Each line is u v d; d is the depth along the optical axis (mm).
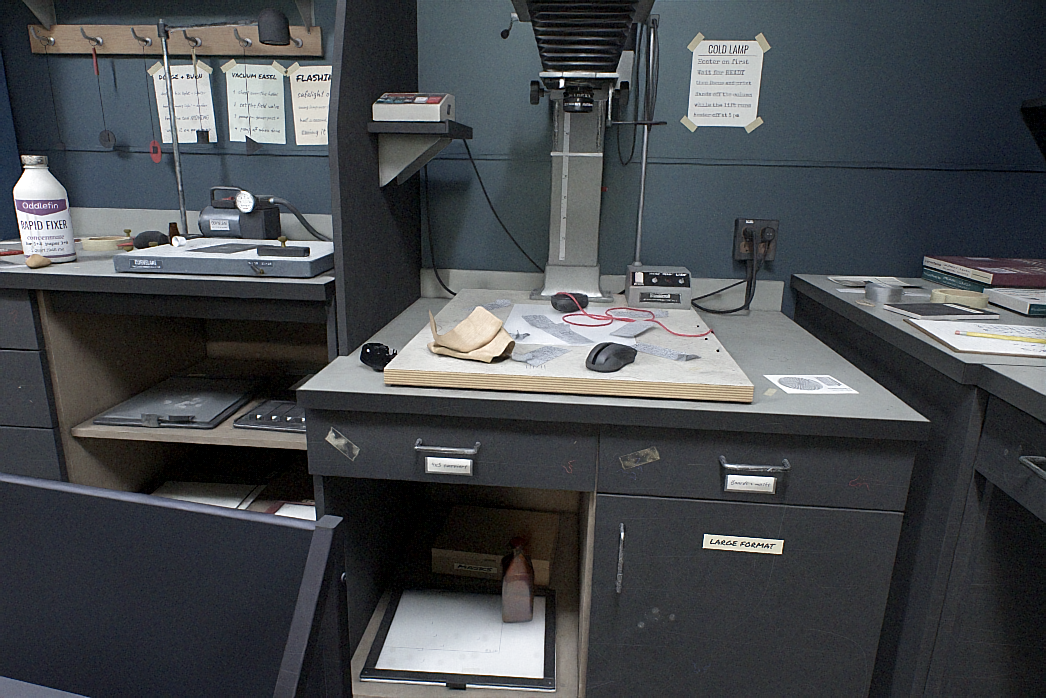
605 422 1057
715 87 1666
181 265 1298
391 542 1666
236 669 408
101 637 429
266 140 1801
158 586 406
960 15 1577
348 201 1245
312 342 1931
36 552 423
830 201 1713
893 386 1222
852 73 1630
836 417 1021
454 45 1696
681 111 1688
